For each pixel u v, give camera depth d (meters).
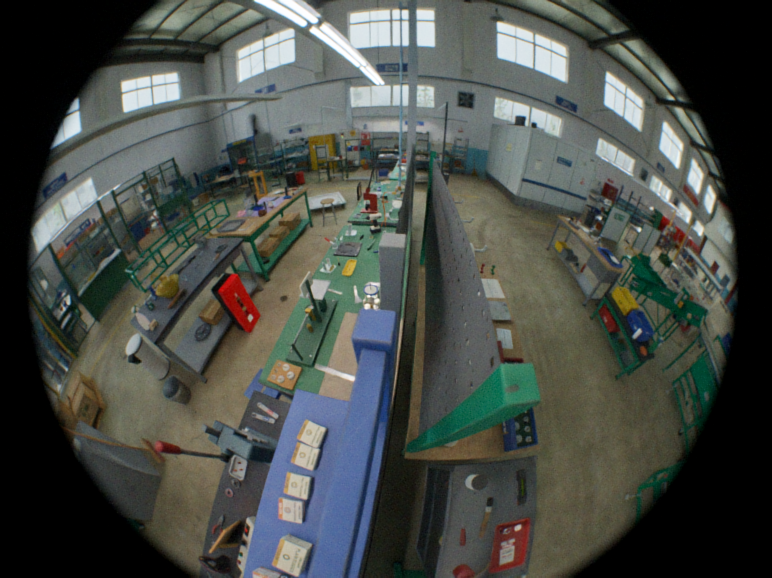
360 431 0.124
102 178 2.334
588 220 4.702
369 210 2.532
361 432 0.124
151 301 1.333
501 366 0.150
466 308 0.348
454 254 0.489
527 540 0.252
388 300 0.357
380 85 6.192
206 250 2.018
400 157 1.753
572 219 2.881
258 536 0.160
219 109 6.514
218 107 6.381
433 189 1.112
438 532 0.540
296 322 1.273
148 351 1.302
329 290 1.491
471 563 0.245
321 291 1.203
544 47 3.231
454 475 0.641
